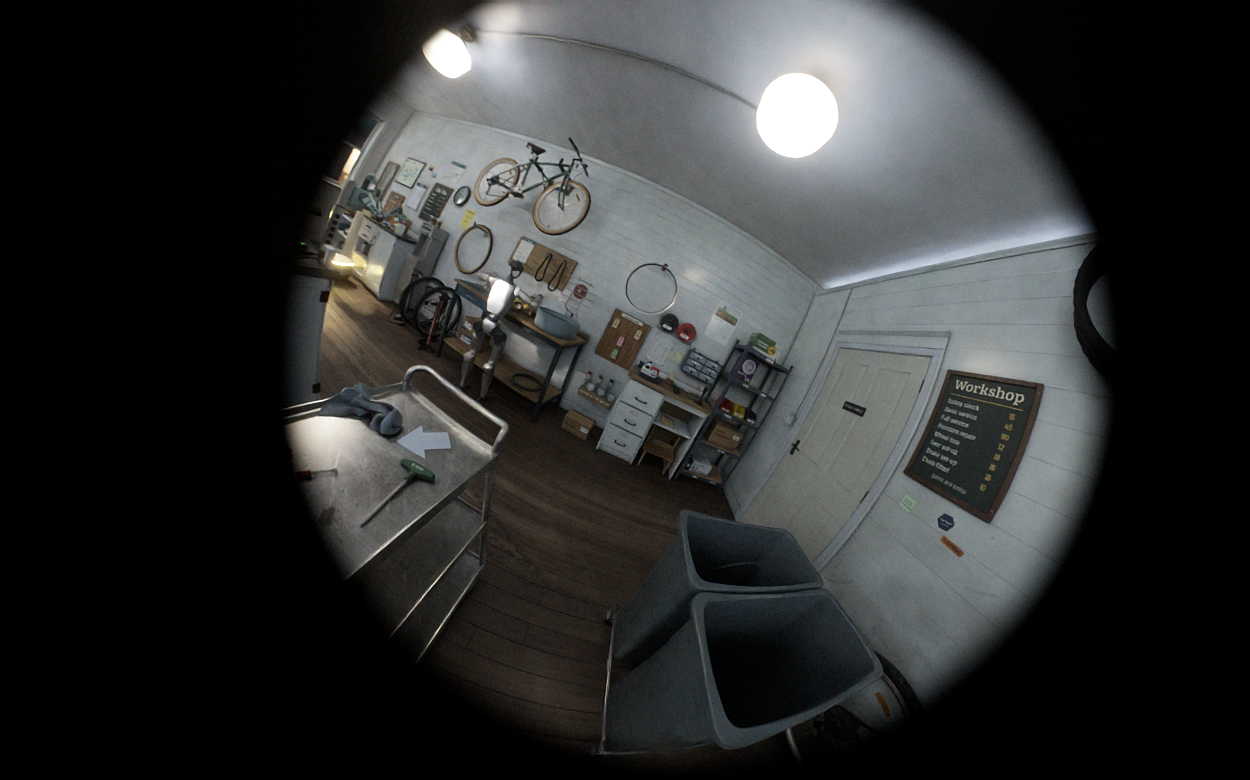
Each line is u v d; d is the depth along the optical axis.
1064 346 0.296
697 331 2.445
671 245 2.282
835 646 0.286
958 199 0.654
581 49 0.659
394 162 1.216
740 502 2.016
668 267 2.309
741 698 0.305
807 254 2.147
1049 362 0.349
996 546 0.312
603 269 2.197
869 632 0.487
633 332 2.318
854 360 1.595
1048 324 0.368
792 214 1.699
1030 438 0.359
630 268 2.245
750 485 2.038
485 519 0.451
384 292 1.310
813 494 1.335
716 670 0.397
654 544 1.224
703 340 2.468
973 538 0.402
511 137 1.682
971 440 0.590
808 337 2.390
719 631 0.358
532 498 1.040
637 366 2.310
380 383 0.762
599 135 1.545
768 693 0.280
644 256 2.255
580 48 0.651
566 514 1.092
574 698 0.262
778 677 0.307
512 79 0.872
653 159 1.728
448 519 0.375
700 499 2.024
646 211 2.184
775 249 2.404
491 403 1.539
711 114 1.041
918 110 0.442
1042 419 0.335
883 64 0.360
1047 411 0.324
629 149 1.667
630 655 0.410
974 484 0.500
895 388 1.139
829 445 1.449
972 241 0.772
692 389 2.492
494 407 1.526
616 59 0.734
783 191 1.490
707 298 2.419
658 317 2.359
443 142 1.418
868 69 0.412
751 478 2.089
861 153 0.831
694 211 2.269
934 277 1.061
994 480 0.431
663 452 2.192
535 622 0.453
